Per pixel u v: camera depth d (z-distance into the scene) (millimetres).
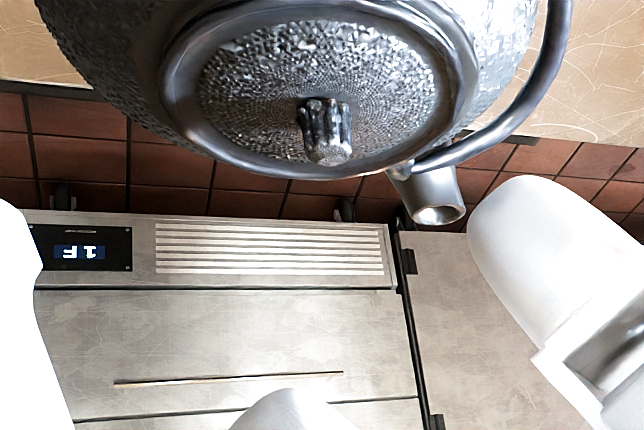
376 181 1885
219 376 1469
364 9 157
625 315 119
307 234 1723
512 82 311
